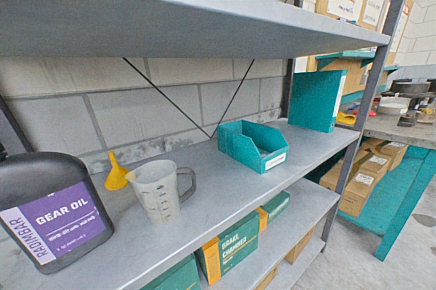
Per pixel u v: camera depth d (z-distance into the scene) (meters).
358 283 0.960
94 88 0.494
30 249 0.234
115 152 0.581
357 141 0.781
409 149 1.951
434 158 0.758
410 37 2.510
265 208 0.759
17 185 0.207
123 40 0.303
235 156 0.572
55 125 0.468
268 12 0.243
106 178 0.518
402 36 2.250
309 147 0.638
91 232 0.284
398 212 0.920
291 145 0.666
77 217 0.263
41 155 0.229
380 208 1.265
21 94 0.414
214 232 0.329
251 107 0.920
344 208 1.240
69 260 0.269
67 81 0.455
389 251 1.115
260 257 0.630
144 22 0.218
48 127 0.461
